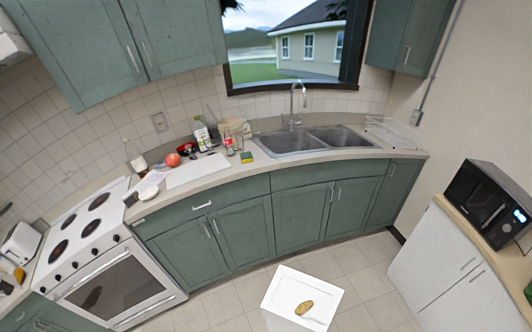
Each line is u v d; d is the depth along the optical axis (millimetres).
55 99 330
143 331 1503
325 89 837
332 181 1072
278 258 1722
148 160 884
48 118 371
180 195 780
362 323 1516
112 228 719
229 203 970
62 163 582
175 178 805
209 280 1491
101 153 684
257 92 768
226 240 1214
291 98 803
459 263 920
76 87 277
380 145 976
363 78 779
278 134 1002
